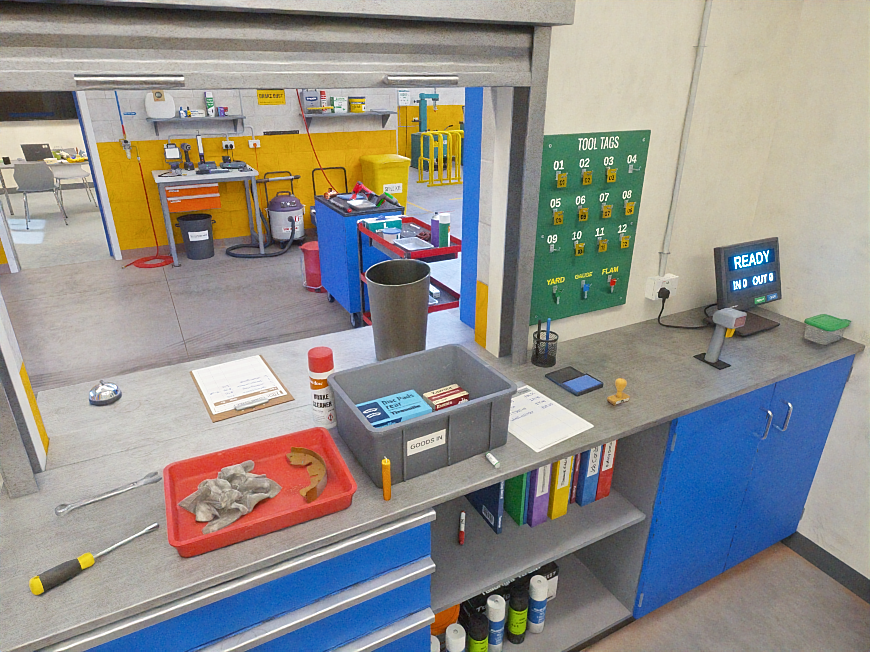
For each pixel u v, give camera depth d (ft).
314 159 21.966
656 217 6.681
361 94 21.909
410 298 5.698
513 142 5.383
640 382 5.796
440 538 5.753
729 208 7.241
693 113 6.359
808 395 6.538
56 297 16.691
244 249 21.258
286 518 3.884
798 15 6.573
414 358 5.115
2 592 3.437
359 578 4.235
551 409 5.322
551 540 5.734
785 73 6.823
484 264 6.192
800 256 7.097
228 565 3.631
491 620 5.910
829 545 7.453
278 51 3.992
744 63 6.448
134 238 20.046
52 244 21.782
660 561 6.317
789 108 6.887
